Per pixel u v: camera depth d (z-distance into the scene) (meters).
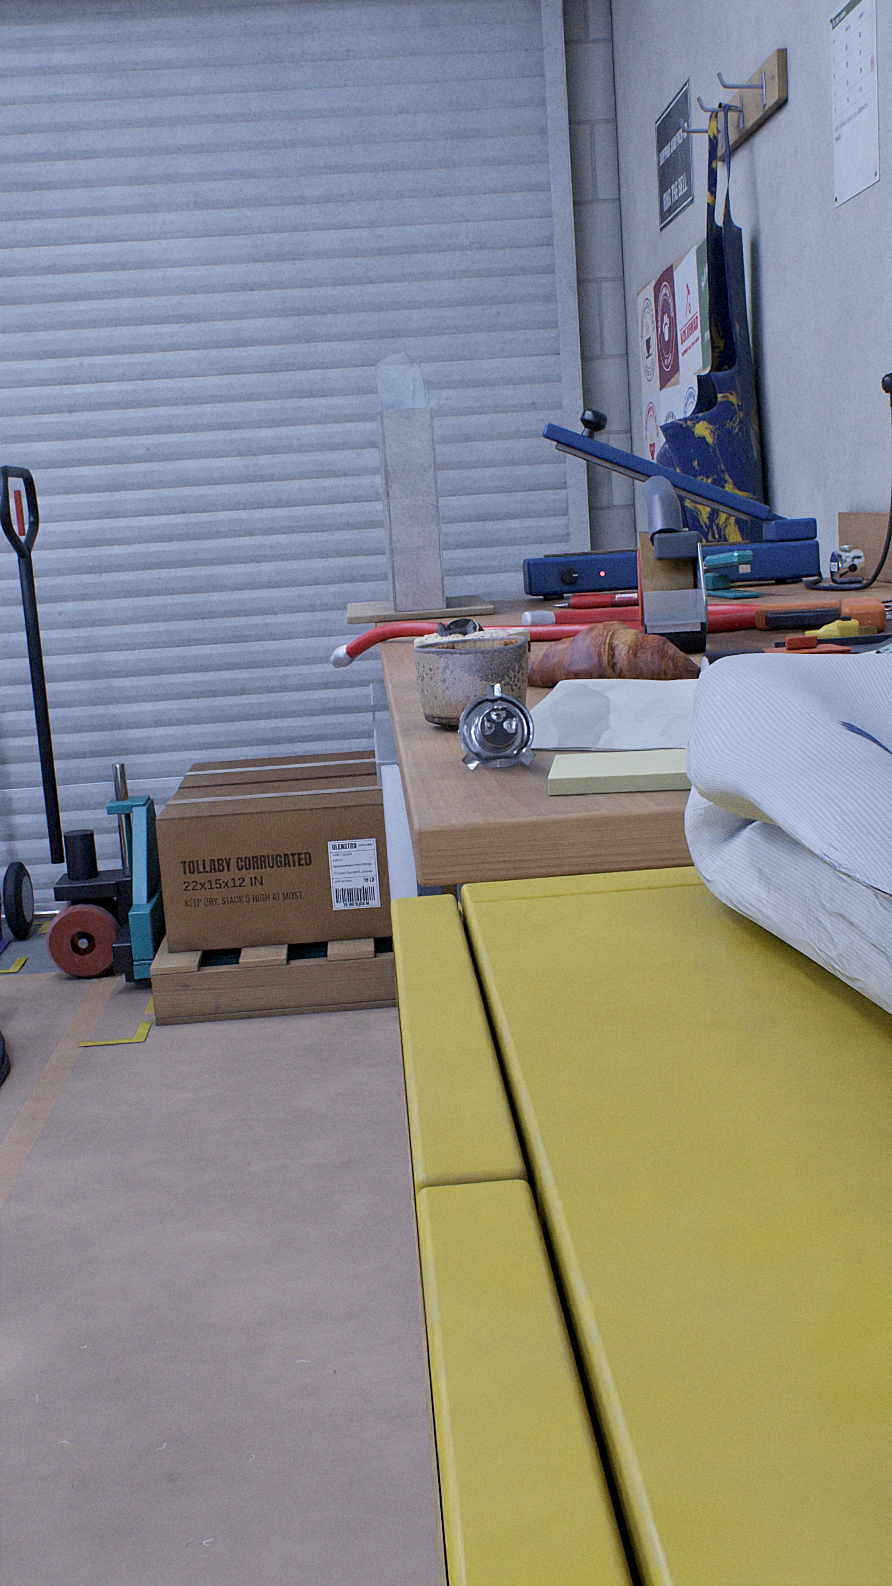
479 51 4.289
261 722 4.507
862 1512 0.254
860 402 2.460
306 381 4.373
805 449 2.778
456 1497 0.272
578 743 0.974
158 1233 2.461
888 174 2.260
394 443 2.175
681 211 3.614
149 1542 1.714
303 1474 1.817
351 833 3.535
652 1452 0.273
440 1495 0.309
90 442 4.372
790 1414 0.282
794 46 2.663
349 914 3.565
